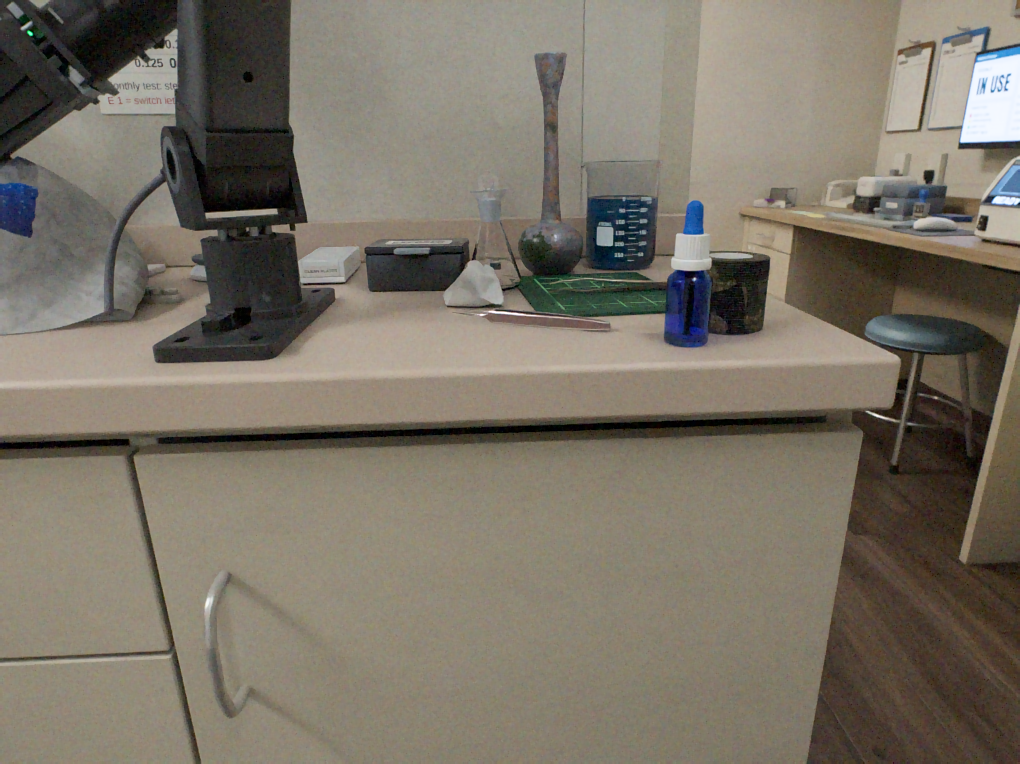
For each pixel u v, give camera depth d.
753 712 0.495
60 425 0.380
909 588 1.541
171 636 0.457
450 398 0.385
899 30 2.695
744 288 0.433
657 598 0.457
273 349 0.406
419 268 0.601
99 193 0.762
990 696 1.232
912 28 2.614
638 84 0.751
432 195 0.780
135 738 0.476
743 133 2.810
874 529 1.785
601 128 0.764
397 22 0.719
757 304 0.440
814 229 2.477
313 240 0.774
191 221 0.434
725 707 0.492
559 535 0.437
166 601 0.440
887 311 2.595
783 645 0.476
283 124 0.441
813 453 0.426
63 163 0.750
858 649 1.354
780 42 2.702
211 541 0.427
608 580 0.451
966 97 2.317
